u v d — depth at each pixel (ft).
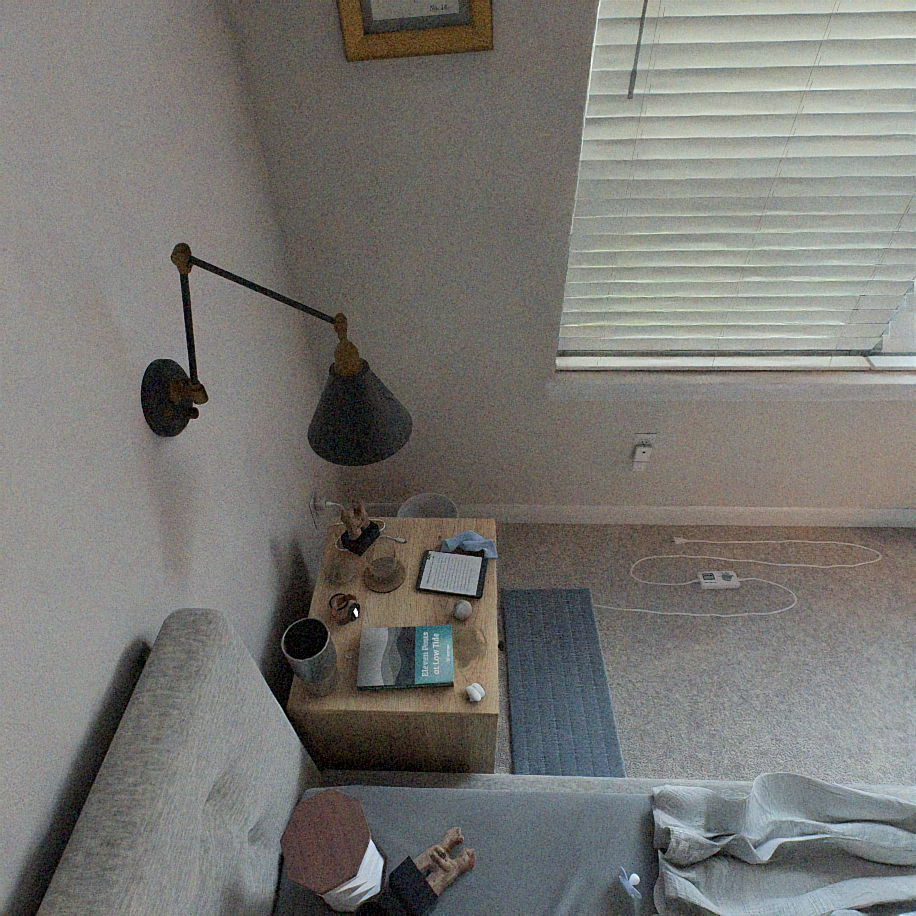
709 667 5.723
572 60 3.759
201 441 3.309
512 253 4.697
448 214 4.491
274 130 4.111
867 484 6.461
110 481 2.496
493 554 4.612
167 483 2.951
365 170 4.282
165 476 2.932
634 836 3.438
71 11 2.240
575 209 4.579
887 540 6.762
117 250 2.533
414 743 4.186
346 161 4.242
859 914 3.000
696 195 4.487
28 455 2.041
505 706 5.499
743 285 4.970
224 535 3.615
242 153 3.849
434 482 6.678
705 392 5.580
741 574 6.479
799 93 3.954
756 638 5.930
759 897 3.159
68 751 2.251
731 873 3.186
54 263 2.160
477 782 4.268
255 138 4.069
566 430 6.040
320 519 5.796
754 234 4.646
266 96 3.963
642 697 5.529
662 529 6.955
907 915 2.973
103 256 2.440
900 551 6.648
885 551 6.653
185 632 2.594
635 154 4.288
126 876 1.975
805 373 5.492
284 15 3.642
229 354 3.670
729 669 5.704
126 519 2.611
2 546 1.933
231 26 3.668
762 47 3.784
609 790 4.209
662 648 5.877
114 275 2.514
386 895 3.268
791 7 3.653
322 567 4.597
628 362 5.564
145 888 2.037
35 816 2.085
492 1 3.558
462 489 6.747
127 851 2.014
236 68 3.747
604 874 3.313
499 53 3.745
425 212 4.486
